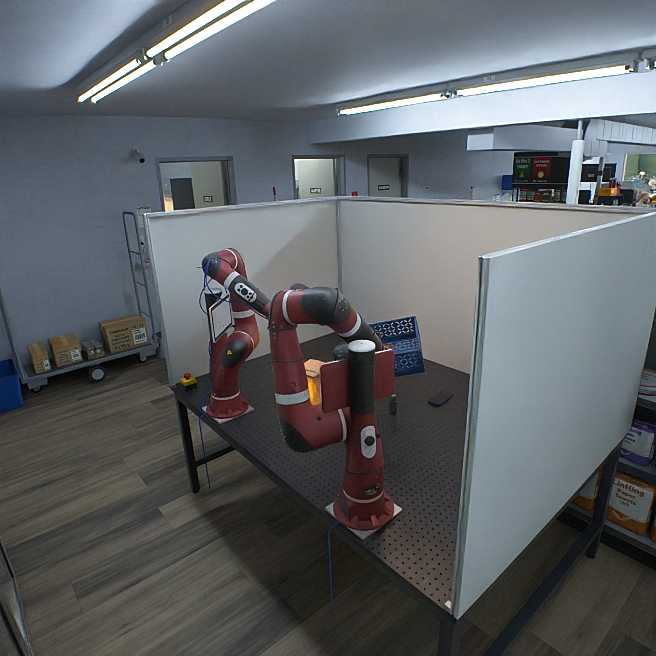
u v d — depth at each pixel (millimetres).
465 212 2311
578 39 2182
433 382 2456
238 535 2409
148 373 4464
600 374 1454
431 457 1820
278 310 1323
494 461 1058
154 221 2276
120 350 4425
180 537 2404
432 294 2603
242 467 2979
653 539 2014
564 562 1885
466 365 2536
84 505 2657
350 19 1839
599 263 1224
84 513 2592
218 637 1856
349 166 6311
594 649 1726
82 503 2675
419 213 2536
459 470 1734
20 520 2538
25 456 3153
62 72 2446
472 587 1157
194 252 2453
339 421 1424
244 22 1820
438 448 1877
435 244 2504
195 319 2546
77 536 2419
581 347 1275
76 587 2101
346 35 2065
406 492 1633
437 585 1250
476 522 1073
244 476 2889
